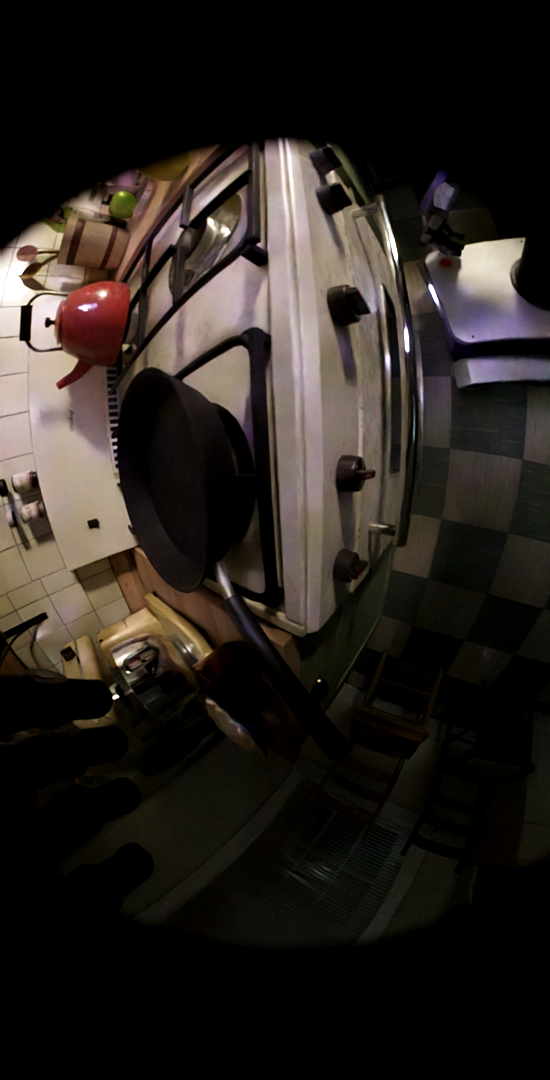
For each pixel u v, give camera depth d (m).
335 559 0.253
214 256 0.132
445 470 0.757
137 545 0.573
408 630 1.107
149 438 0.271
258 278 0.128
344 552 0.255
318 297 0.126
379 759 0.992
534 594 0.632
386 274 0.245
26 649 0.360
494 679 0.827
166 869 0.344
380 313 0.238
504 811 0.341
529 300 0.175
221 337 0.183
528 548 0.617
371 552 0.377
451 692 1.024
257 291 0.136
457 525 0.798
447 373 0.593
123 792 0.063
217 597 0.351
